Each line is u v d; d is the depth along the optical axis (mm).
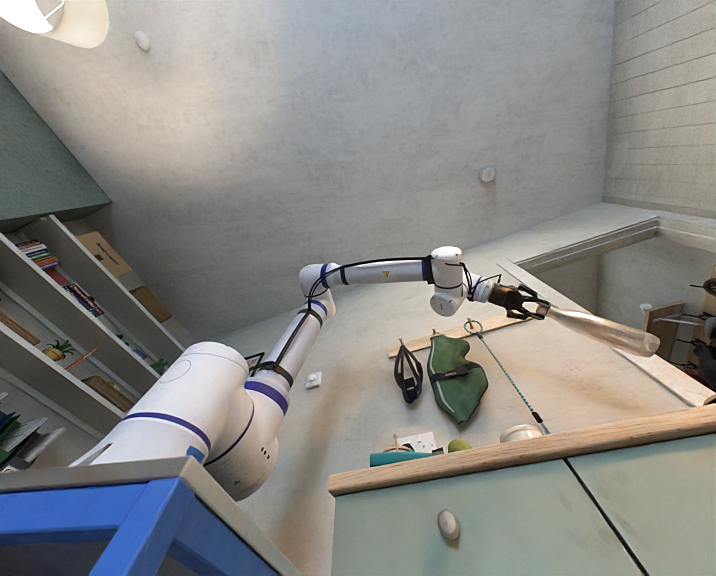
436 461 464
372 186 1745
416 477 461
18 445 1184
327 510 799
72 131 1623
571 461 407
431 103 1508
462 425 858
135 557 149
